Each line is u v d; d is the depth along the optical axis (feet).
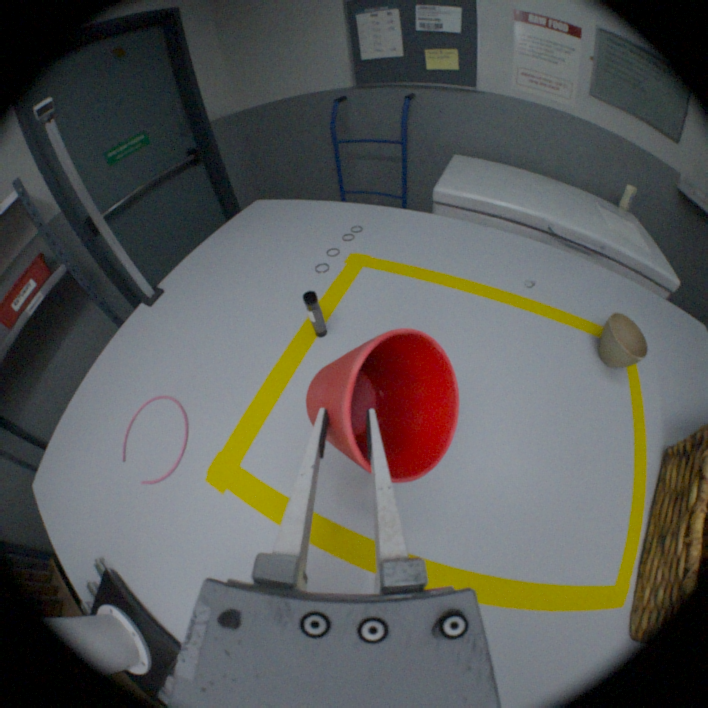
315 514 0.859
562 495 0.749
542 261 1.607
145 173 3.192
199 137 3.737
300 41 2.373
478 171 2.658
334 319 1.431
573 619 0.378
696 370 0.833
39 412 2.011
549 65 1.467
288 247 1.932
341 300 1.514
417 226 1.950
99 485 0.882
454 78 2.318
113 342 1.562
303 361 1.287
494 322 1.315
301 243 1.945
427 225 1.952
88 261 2.580
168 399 1.214
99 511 0.786
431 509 0.831
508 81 2.009
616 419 0.870
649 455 0.697
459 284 1.510
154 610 0.513
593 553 0.544
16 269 1.369
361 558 0.744
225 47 2.504
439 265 1.632
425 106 2.907
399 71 2.517
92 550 0.626
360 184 4.627
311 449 0.404
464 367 1.177
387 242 1.835
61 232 1.950
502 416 1.010
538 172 2.915
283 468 0.979
